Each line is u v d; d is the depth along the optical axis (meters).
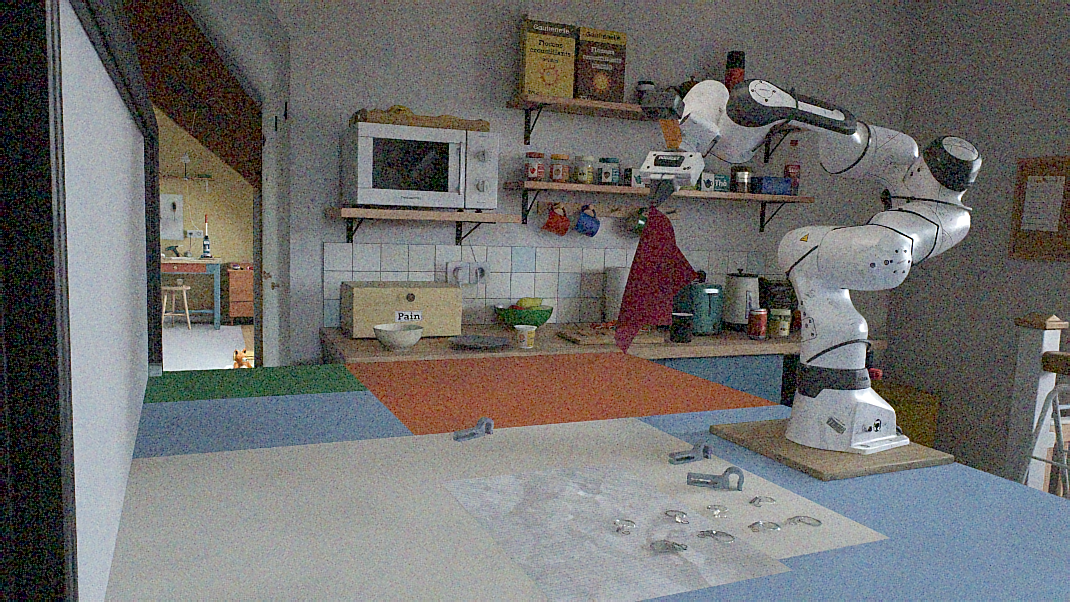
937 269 3.509
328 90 2.675
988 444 3.286
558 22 2.811
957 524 1.072
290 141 2.648
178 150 8.613
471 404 1.654
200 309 8.891
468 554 0.920
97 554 0.728
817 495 1.168
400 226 2.825
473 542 0.954
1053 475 3.032
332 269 2.742
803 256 1.391
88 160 0.705
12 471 0.321
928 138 3.547
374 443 1.349
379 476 1.181
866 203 3.643
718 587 0.859
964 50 3.373
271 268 3.587
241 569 0.861
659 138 3.186
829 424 1.360
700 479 1.221
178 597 0.794
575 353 2.470
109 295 0.887
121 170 1.095
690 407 1.699
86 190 0.687
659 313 1.439
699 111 1.522
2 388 0.315
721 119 1.524
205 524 0.979
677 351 2.615
